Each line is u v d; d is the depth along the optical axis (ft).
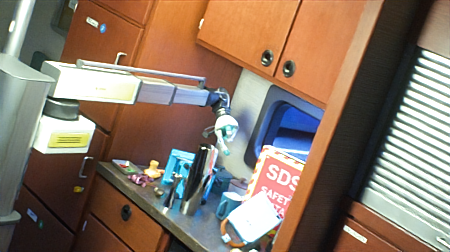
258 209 9.842
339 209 8.714
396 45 8.250
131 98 9.436
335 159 8.346
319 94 9.483
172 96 9.972
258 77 11.775
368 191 8.506
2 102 7.851
